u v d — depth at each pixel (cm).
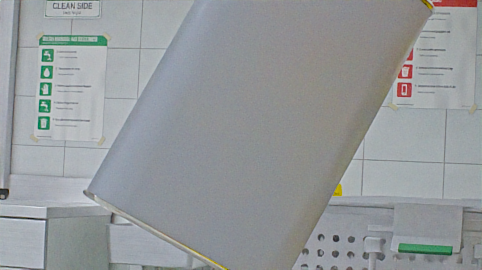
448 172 407.3
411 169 410.9
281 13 56.7
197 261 402.3
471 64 406.6
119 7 444.1
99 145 443.4
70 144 446.9
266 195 56.7
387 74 58.3
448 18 409.5
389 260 92.6
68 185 444.5
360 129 58.1
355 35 57.6
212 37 56.0
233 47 56.1
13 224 386.0
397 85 413.4
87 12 447.2
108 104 443.4
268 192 56.7
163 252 399.2
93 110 444.8
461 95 407.1
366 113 58.1
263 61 56.5
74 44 448.2
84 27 447.6
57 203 422.3
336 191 404.7
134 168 55.2
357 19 57.6
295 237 57.2
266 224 56.7
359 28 57.7
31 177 449.0
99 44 445.4
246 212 56.5
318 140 57.3
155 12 439.9
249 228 56.5
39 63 452.0
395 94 413.5
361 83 57.8
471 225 90.7
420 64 411.5
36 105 451.5
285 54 56.8
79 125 446.1
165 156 55.4
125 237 402.9
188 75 55.7
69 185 444.4
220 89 56.0
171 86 55.8
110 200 55.1
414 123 411.4
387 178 413.1
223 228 56.2
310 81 57.1
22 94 453.6
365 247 92.2
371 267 92.1
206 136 55.9
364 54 57.8
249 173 56.5
